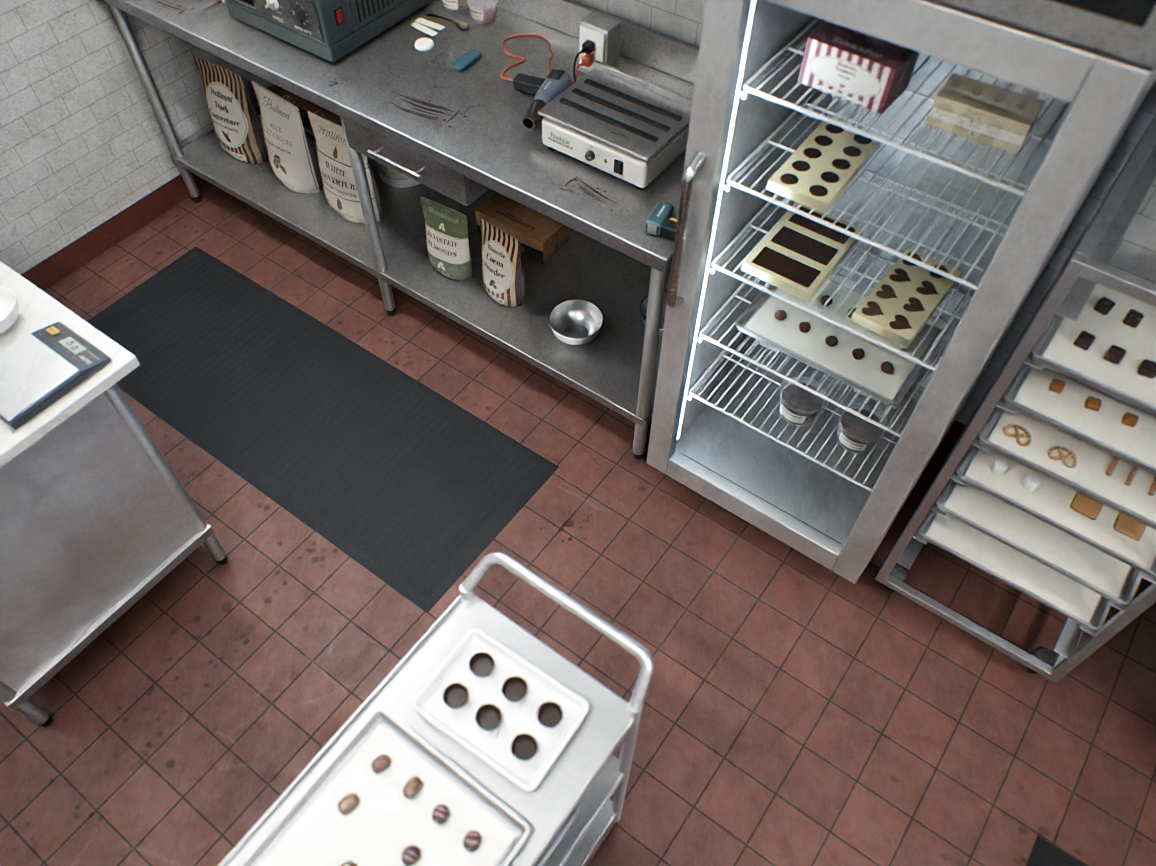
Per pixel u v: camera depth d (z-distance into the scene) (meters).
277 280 3.355
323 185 3.187
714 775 2.263
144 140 3.364
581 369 2.790
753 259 2.057
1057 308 1.578
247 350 3.135
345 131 2.609
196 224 3.549
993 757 2.286
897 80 1.619
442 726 1.466
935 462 2.837
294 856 1.366
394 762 1.449
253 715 2.363
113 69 3.131
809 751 2.298
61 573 2.128
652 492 2.776
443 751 1.464
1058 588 2.151
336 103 2.488
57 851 2.166
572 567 2.621
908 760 2.282
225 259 3.426
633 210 2.200
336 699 2.388
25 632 2.126
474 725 1.486
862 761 2.282
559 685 1.507
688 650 2.464
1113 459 1.875
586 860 1.973
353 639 2.490
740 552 2.647
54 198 3.186
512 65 2.581
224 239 3.495
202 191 3.673
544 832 1.388
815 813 2.207
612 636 1.490
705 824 2.193
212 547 2.544
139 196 3.464
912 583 2.582
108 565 2.245
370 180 3.072
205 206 3.615
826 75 1.670
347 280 3.352
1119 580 2.012
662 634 2.493
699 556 2.640
